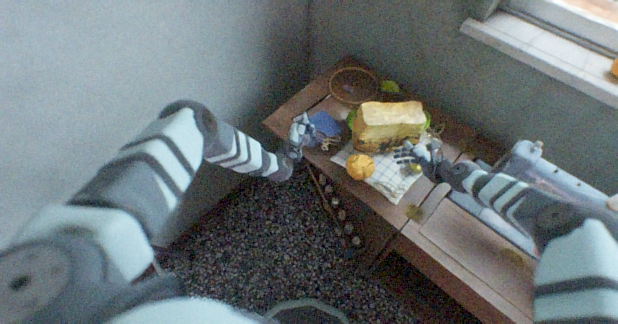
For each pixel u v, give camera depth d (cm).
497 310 73.3
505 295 73.9
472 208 84.2
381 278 141.2
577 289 28.1
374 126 80.7
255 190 171.6
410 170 90.7
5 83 63.8
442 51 93.4
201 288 146.5
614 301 25.6
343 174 90.2
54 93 71.8
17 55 62.5
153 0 76.0
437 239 80.6
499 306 72.8
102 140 88.5
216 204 160.0
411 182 88.7
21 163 75.6
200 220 156.0
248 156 58.9
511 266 77.2
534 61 74.7
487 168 90.2
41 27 62.7
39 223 25.4
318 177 130.3
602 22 71.4
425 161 71.9
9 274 21.6
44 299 20.7
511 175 72.6
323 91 106.0
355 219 111.6
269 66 125.2
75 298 20.8
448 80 98.8
